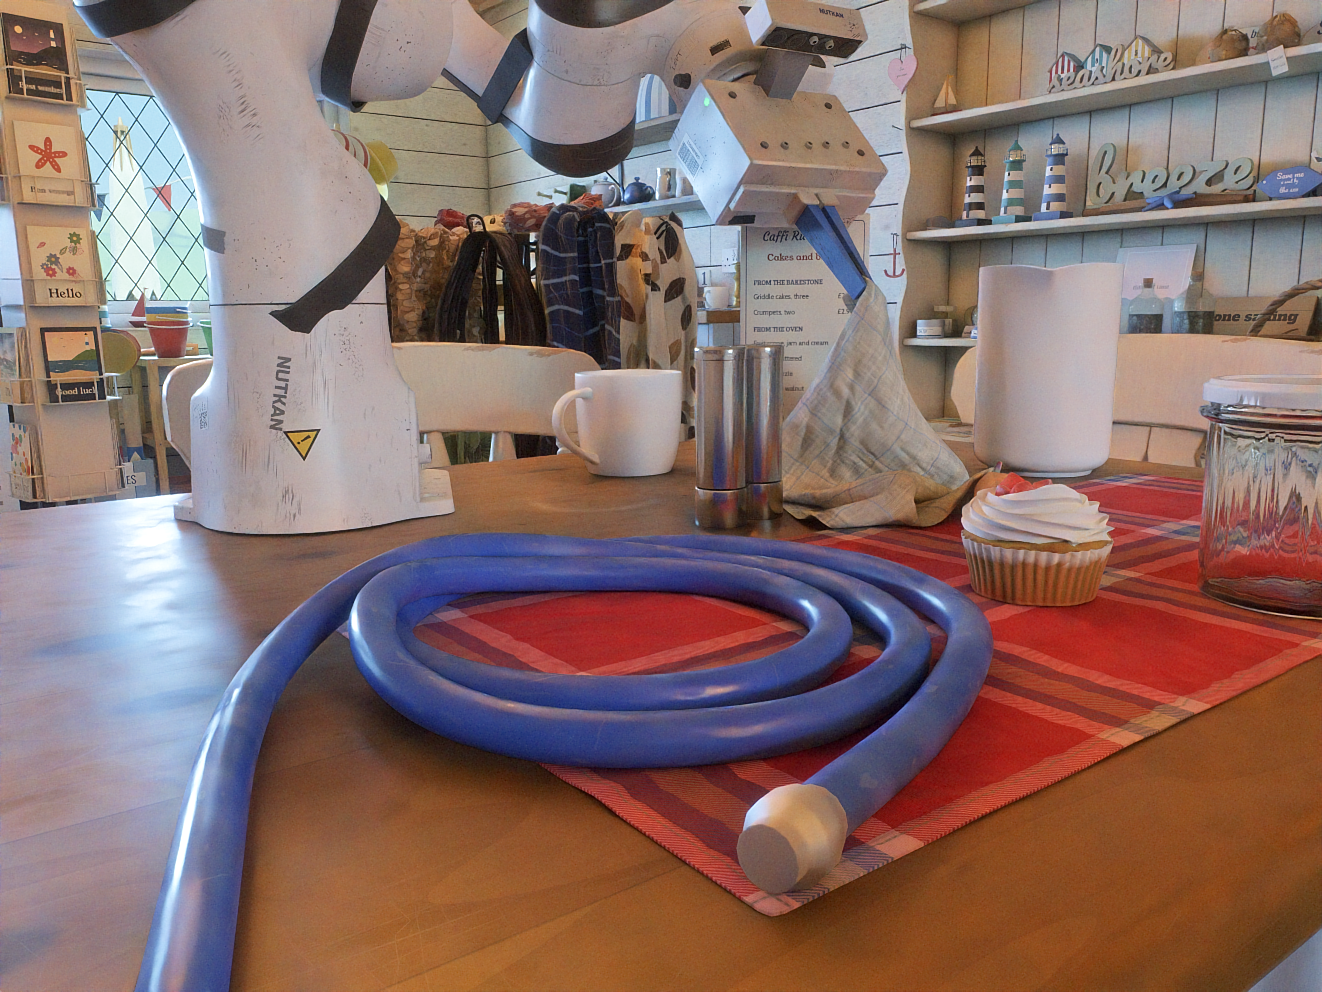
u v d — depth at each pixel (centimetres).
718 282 385.8
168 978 18.3
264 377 62.7
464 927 22.5
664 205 371.0
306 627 38.2
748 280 84.3
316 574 53.5
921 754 28.1
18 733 33.4
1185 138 244.6
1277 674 37.2
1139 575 50.7
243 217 61.1
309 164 61.1
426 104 489.3
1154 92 240.0
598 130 83.4
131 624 45.1
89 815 27.8
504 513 69.4
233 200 61.0
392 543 60.7
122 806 28.3
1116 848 25.5
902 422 71.0
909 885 23.9
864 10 317.4
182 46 56.3
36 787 29.5
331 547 59.8
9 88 209.5
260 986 20.6
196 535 63.5
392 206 485.8
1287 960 37.3
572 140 83.9
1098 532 45.4
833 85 330.6
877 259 324.6
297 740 32.6
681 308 180.7
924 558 54.9
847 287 71.4
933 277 298.0
